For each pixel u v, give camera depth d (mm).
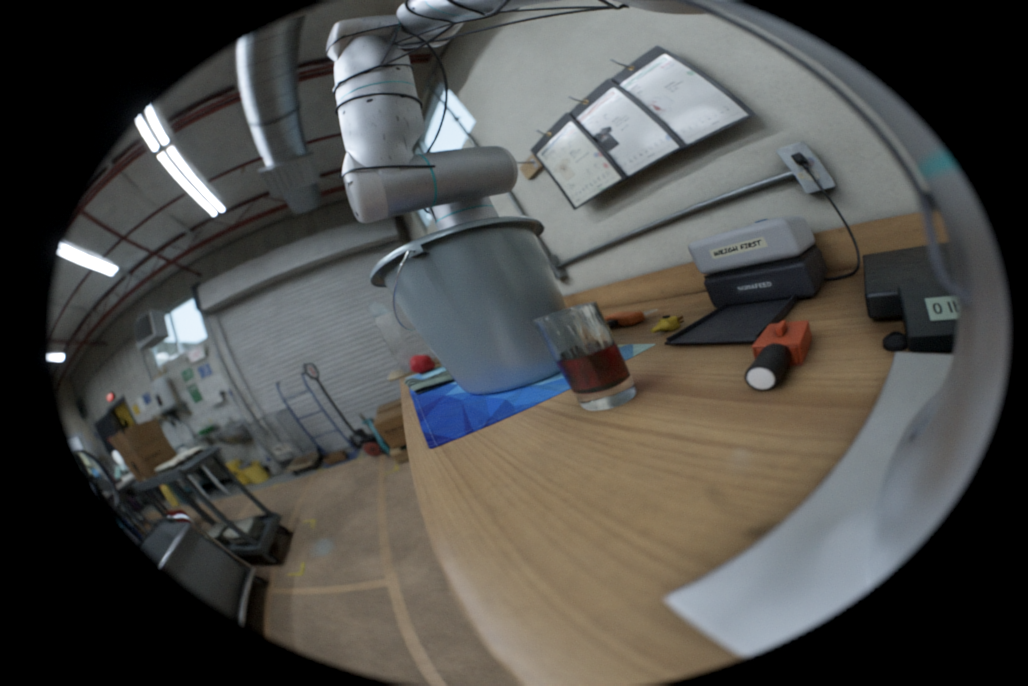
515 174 340
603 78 443
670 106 379
